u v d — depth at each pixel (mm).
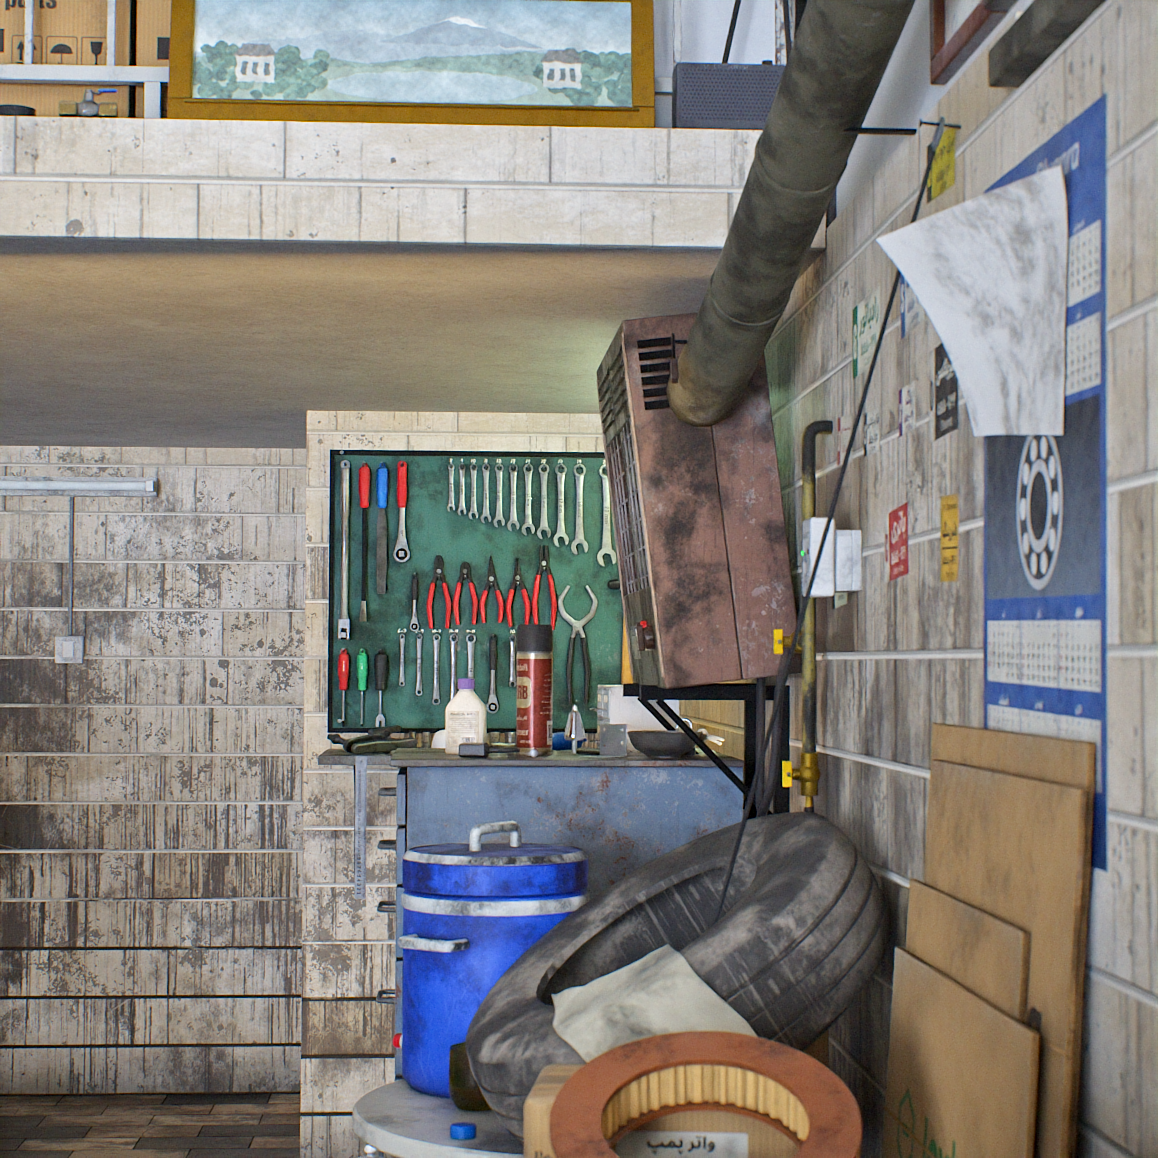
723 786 3793
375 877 5494
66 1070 6406
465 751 3824
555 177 3325
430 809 3760
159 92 3366
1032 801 2067
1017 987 2045
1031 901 2047
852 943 2642
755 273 3076
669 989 2549
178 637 6479
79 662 6429
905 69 2867
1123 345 1868
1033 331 2143
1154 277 1787
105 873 6437
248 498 6509
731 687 3669
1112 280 1900
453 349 4444
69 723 6449
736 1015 2546
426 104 3333
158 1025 6428
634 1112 2205
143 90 3415
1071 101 2029
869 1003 2967
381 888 5494
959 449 2465
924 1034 2372
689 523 3537
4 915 6414
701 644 3530
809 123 2682
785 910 2603
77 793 6442
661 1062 2200
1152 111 1795
